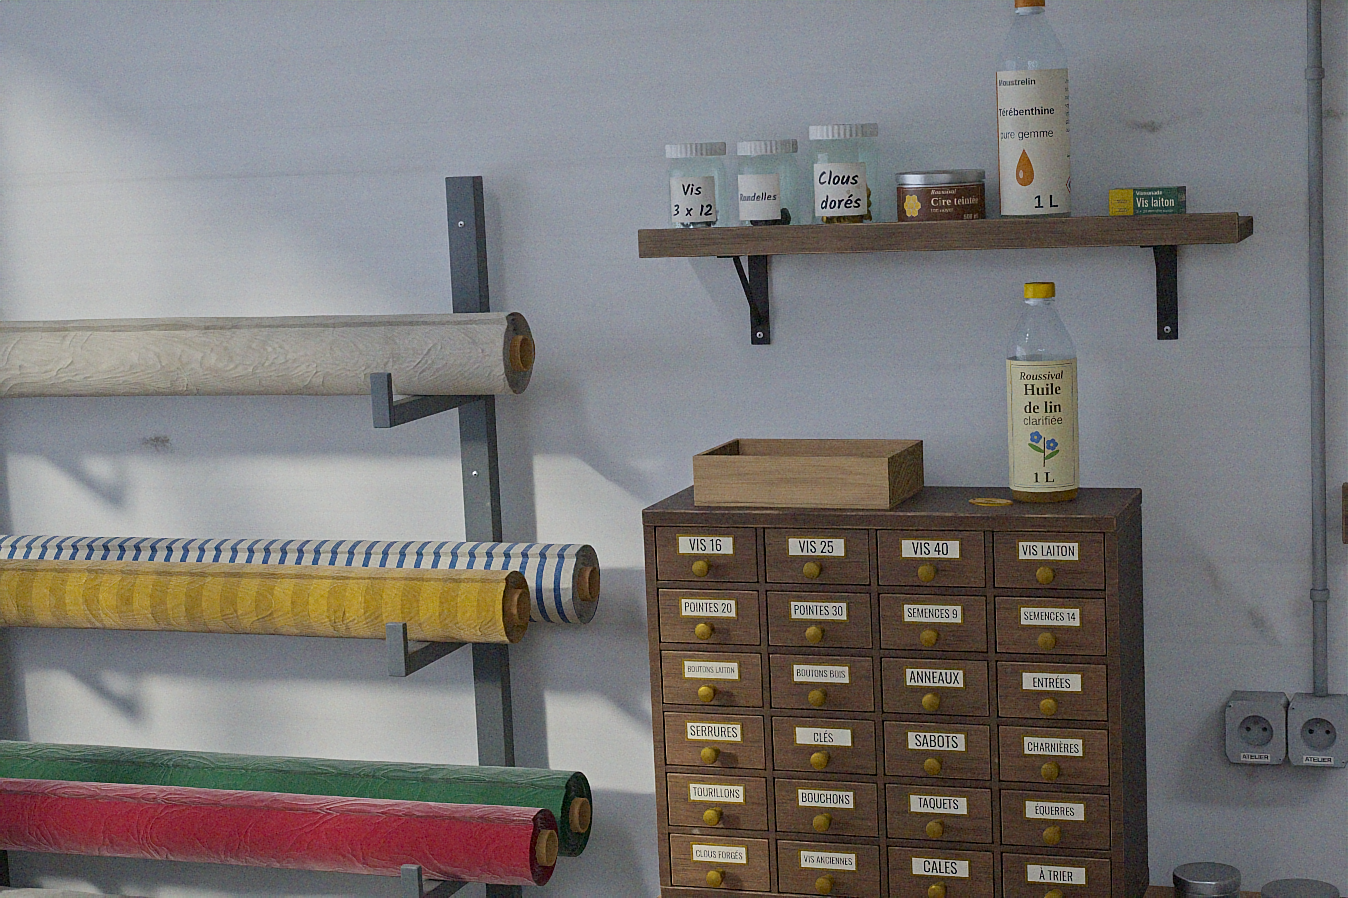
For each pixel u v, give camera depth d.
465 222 3.069
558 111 3.062
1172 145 2.816
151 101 3.252
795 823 2.863
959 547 2.748
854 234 2.794
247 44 3.192
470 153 3.109
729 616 2.853
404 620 2.937
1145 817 2.890
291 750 3.321
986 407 2.933
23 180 3.335
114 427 3.342
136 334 3.044
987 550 2.738
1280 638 2.855
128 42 3.251
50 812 3.140
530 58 3.064
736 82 2.979
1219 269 2.819
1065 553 2.710
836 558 2.800
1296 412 2.812
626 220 3.052
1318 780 2.864
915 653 2.784
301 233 3.205
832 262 2.971
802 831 2.861
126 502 3.353
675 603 2.874
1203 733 2.901
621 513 3.110
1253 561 2.853
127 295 3.306
